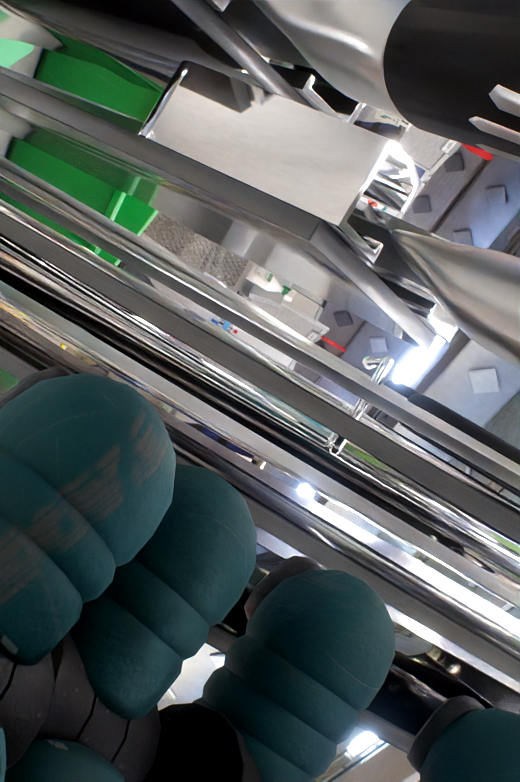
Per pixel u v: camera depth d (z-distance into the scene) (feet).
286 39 0.449
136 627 0.252
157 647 0.255
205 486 0.268
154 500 0.220
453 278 0.421
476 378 35.684
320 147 0.397
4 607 0.197
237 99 0.421
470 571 0.590
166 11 0.424
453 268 0.421
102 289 0.477
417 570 0.622
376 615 0.292
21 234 0.494
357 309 0.514
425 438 0.775
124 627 0.250
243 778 0.266
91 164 0.565
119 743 0.255
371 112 23.364
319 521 0.574
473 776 0.280
